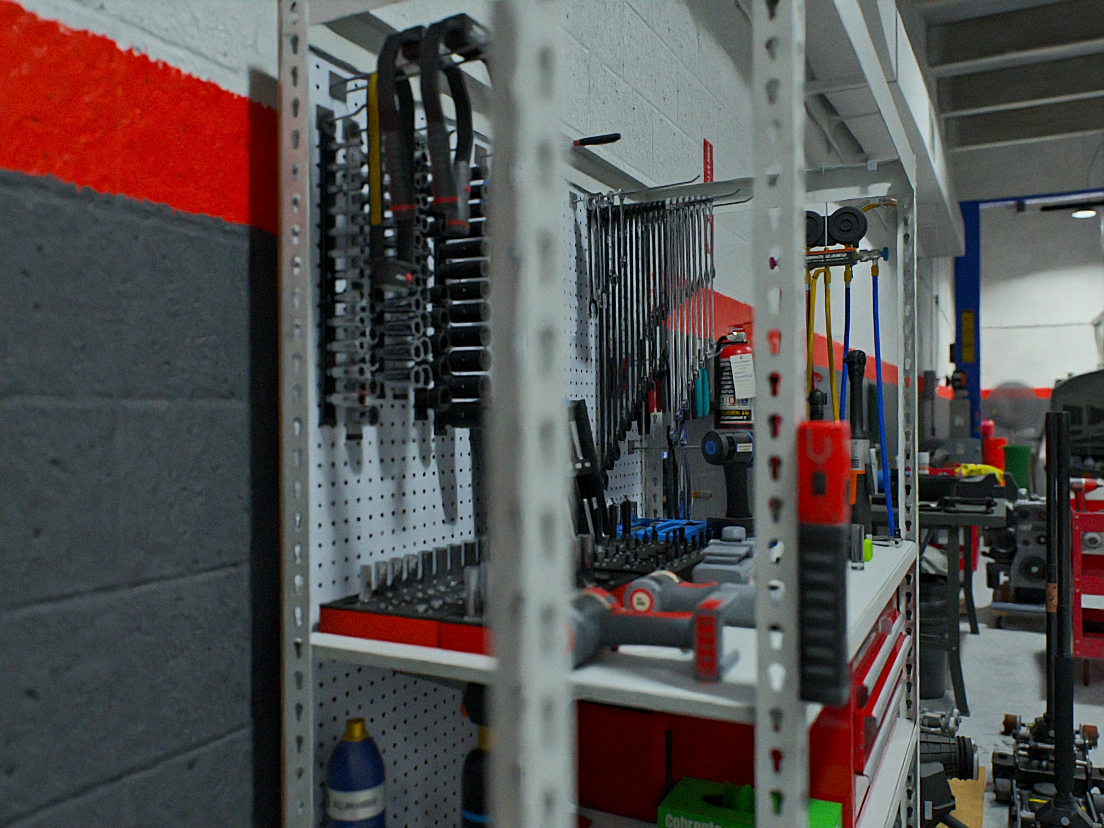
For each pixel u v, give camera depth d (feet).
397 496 4.211
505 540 1.304
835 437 2.567
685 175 8.718
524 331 1.153
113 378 3.125
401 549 4.236
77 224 3.006
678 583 3.877
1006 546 17.599
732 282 10.191
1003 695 13.343
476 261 4.373
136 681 3.201
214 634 3.517
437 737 4.494
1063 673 7.710
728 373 9.115
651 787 4.618
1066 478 7.670
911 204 6.218
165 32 3.325
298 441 3.513
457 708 4.659
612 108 7.108
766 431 2.681
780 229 2.661
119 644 3.140
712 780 4.702
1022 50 33.895
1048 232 48.648
